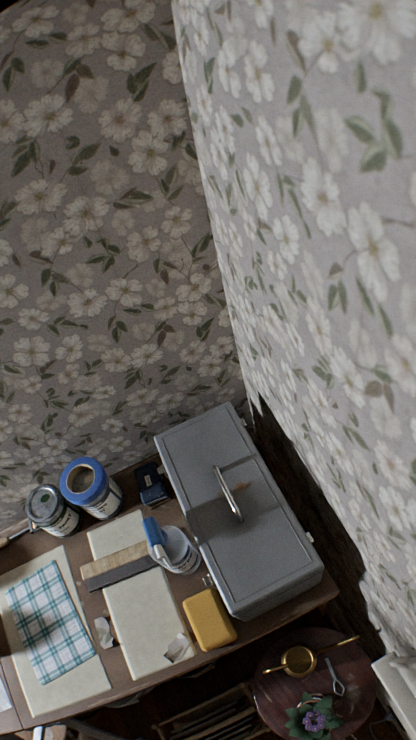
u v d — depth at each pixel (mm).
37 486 917
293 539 761
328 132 266
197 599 839
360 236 303
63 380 790
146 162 547
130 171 546
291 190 366
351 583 979
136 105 465
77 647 813
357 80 206
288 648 897
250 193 461
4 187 452
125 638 831
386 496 505
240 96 352
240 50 298
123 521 990
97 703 744
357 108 223
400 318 308
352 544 786
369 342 373
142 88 447
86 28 323
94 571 897
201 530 778
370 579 776
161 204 618
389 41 163
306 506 1075
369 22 163
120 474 1063
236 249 623
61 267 608
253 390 1036
